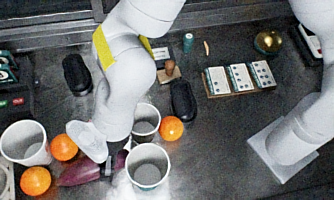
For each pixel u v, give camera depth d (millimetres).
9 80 719
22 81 731
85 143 489
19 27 763
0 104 717
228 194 680
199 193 677
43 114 752
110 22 378
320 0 343
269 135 718
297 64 877
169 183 685
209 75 811
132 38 401
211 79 805
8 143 623
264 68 833
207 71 817
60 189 664
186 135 746
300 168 710
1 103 718
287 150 649
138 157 649
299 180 706
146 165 689
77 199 656
